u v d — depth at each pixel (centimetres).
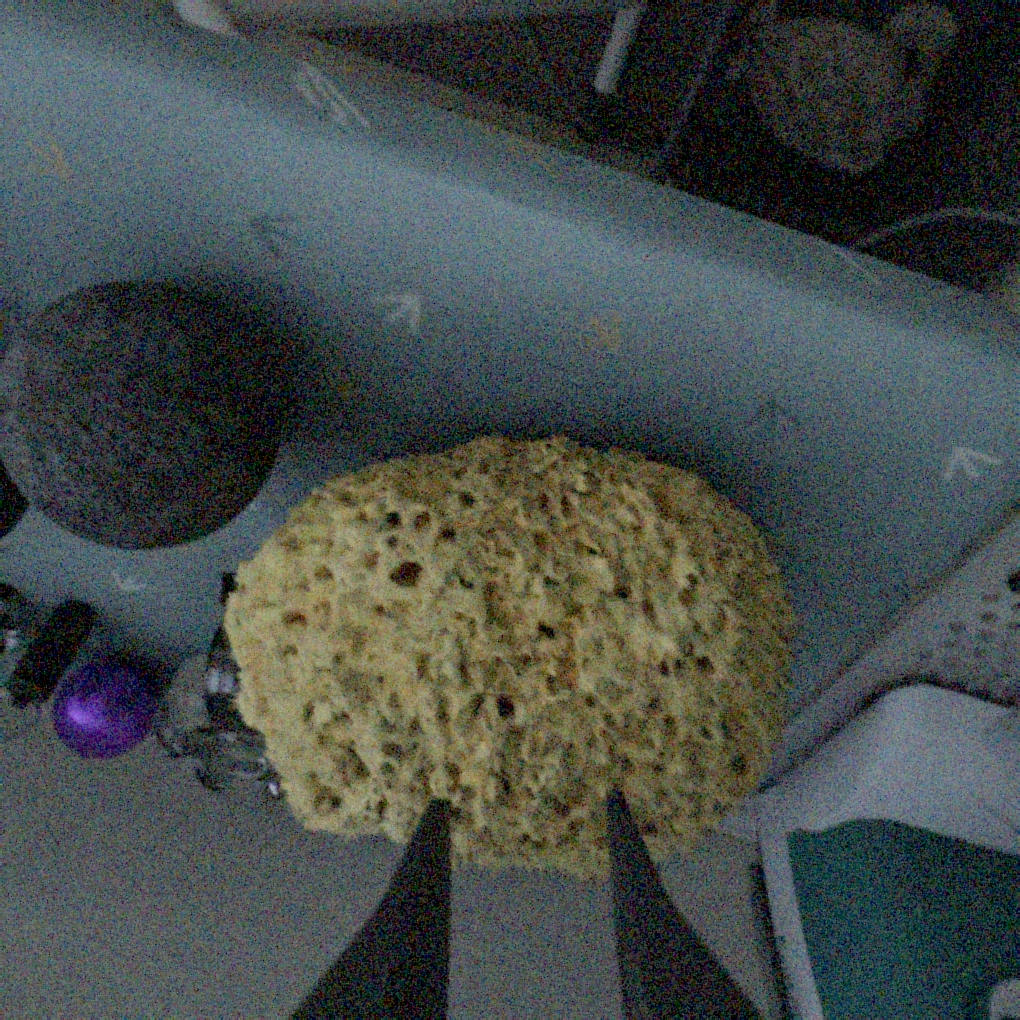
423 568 19.5
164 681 40.6
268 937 43.3
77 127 21.3
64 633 35.4
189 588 34.8
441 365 24.7
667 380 23.8
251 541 31.9
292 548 21.3
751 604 21.3
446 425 26.3
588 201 21.3
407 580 20.1
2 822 43.4
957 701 33.9
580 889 48.9
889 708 34.4
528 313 23.0
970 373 22.1
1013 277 84.7
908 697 34.1
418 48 101.8
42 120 21.3
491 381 24.8
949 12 87.8
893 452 24.3
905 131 92.0
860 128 91.2
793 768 41.2
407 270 22.7
